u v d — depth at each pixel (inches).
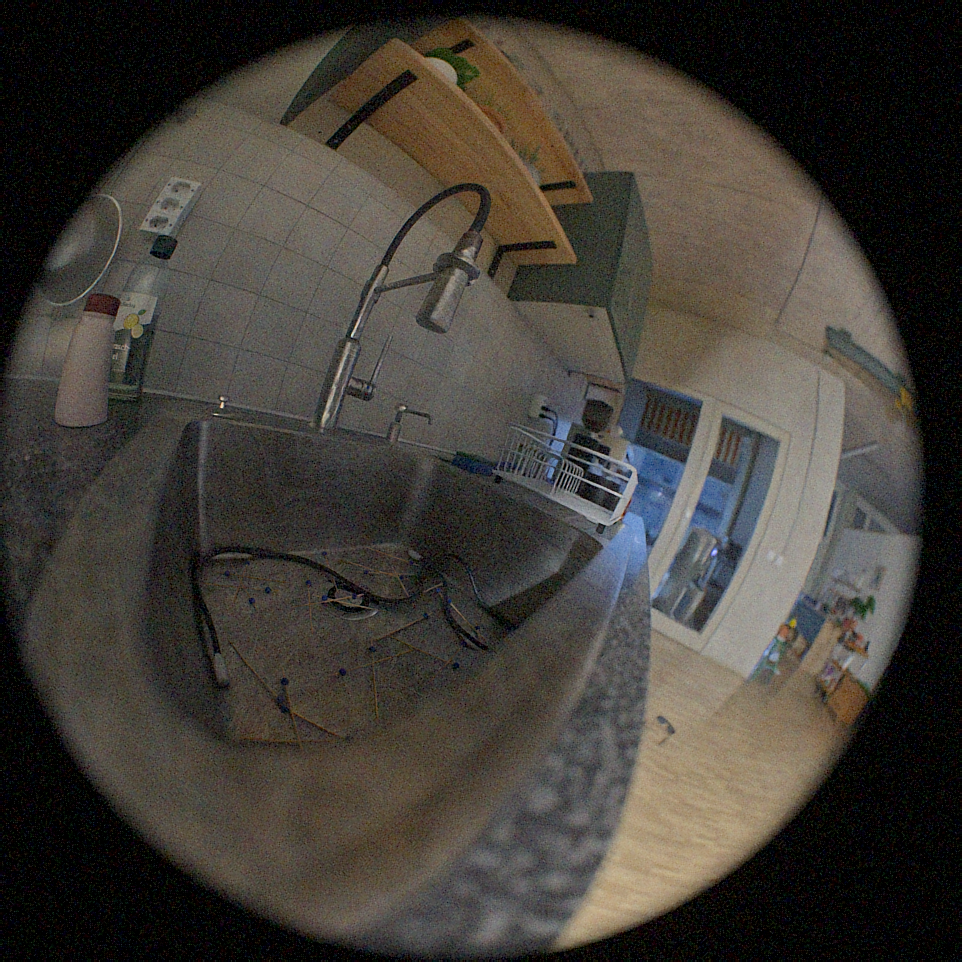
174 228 5.47
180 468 7.11
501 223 21.44
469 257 9.92
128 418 5.42
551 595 15.43
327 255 14.78
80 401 2.76
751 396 58.86
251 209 8.92
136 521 2.49
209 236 8.05
